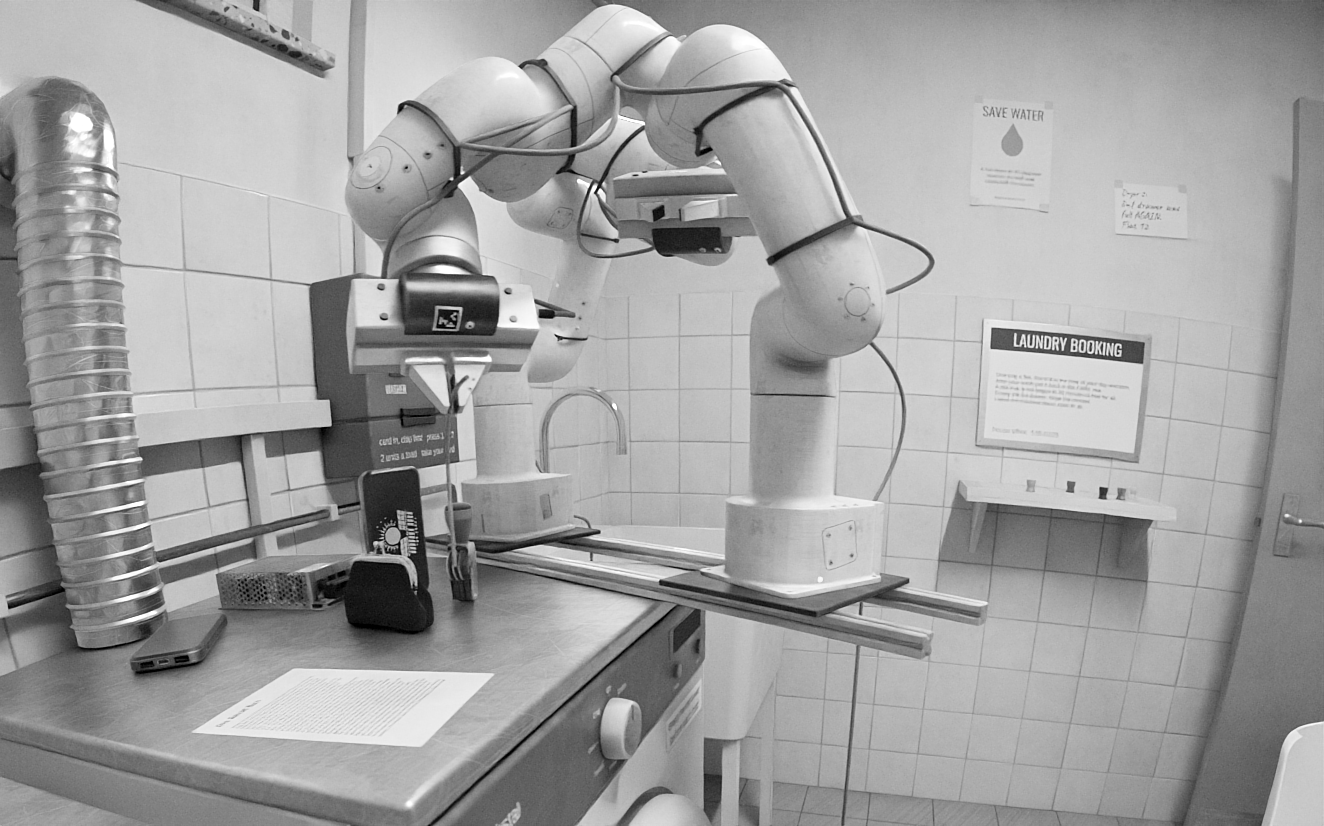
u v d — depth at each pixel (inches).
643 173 24.06
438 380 19.32
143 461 28.11
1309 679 62.05
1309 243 48.26
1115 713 81.40
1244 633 62.72
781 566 25.48
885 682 86.82
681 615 31.62
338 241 37.37
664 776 32.01
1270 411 64.83
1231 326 62.79
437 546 38.27
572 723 21.37
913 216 66.97
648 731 29.33
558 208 30.01
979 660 83.15
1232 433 66.83
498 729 17.41
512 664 21.65
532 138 18.45
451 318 18.51
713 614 54.06
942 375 72.46
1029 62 57.69
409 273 17.72
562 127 18.95
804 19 60.72
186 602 31.87
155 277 26.37
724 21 62.34
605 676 23.73
